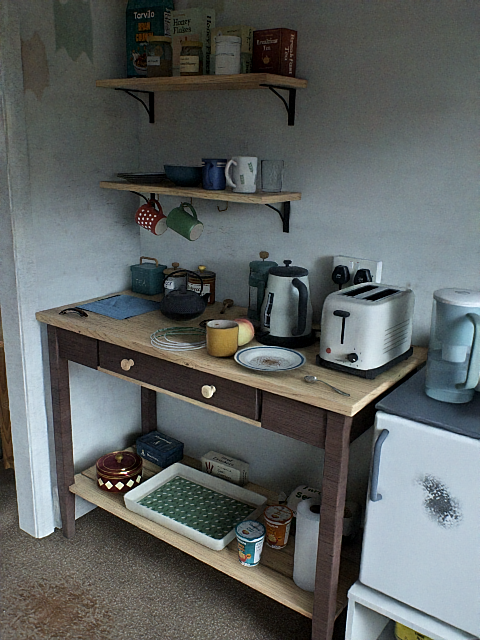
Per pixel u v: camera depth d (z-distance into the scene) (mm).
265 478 2272
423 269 1747
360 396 1430
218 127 2058
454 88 1594
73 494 2216
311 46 1802
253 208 2045
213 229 2164
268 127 1945
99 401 2375
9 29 1775
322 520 1524
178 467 2281
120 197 2264
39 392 2111
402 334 1608
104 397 2393
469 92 1575
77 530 2299
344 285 1907
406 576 1447
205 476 2215
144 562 2138
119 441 2511
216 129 2065
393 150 1724
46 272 2061
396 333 1576
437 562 1391
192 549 1876
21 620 1868
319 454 2103
